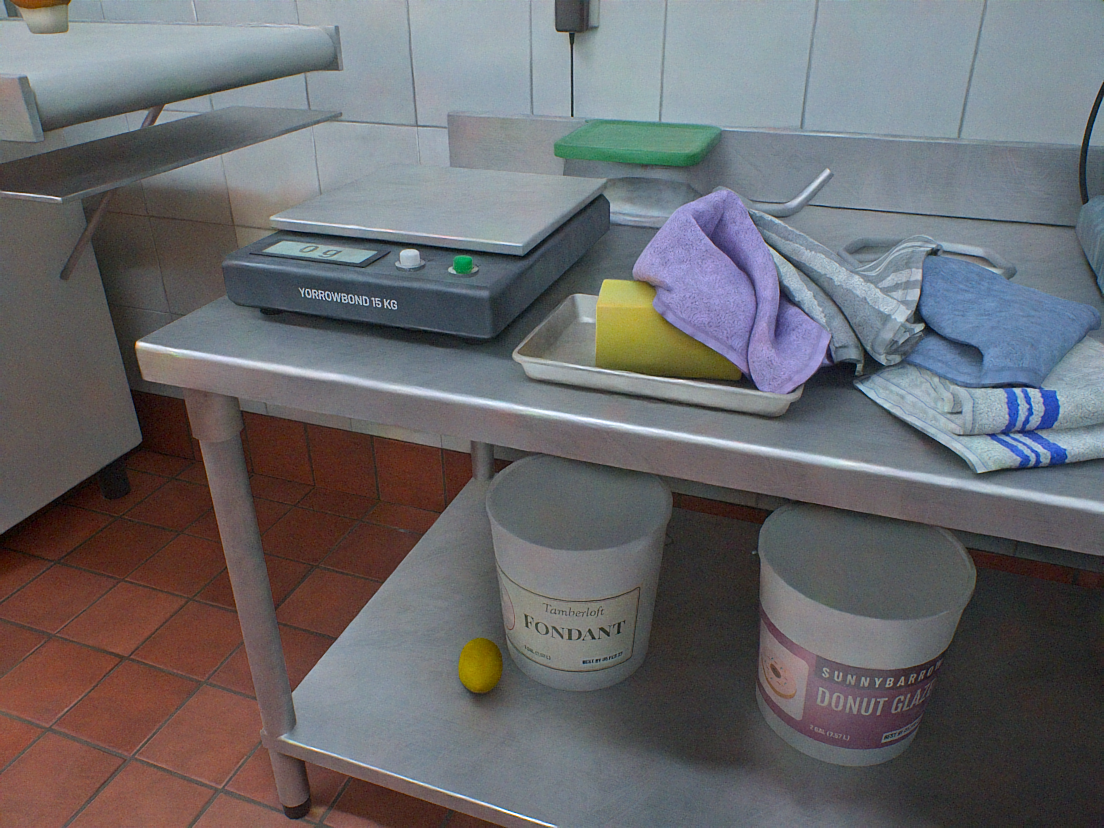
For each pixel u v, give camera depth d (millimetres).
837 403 726
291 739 1110
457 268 811
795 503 1123
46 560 1703
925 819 1000
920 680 998
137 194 1729
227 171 1629
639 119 1322
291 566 1676
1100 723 1118
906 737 1057
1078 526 605
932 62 1156
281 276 854
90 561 1699
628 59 1290
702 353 750
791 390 692
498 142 1372
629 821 1002
